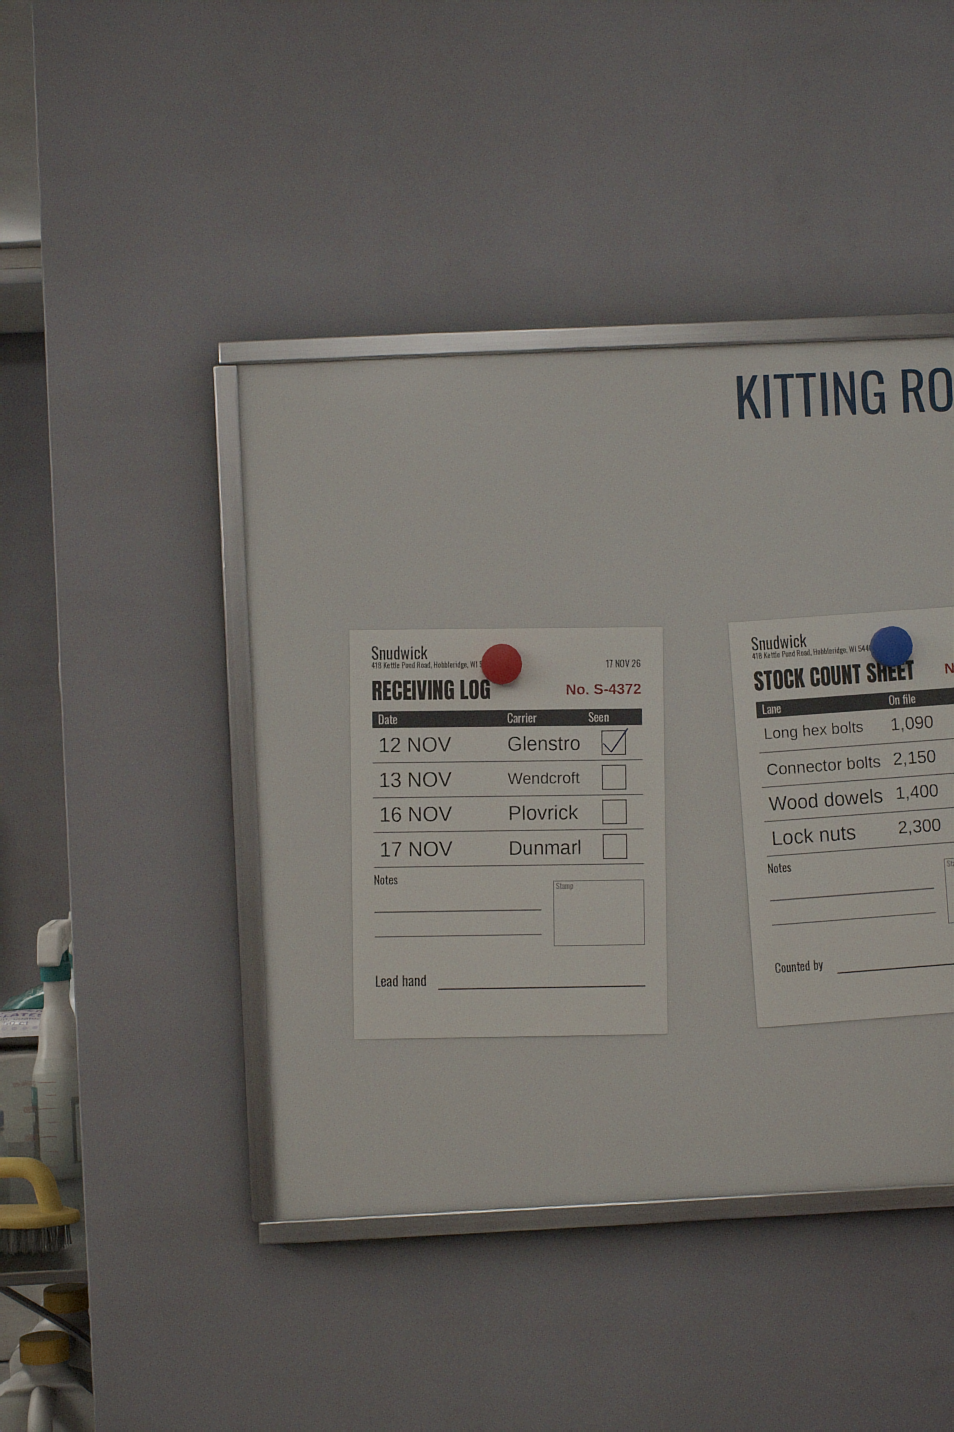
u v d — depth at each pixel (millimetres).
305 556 1660
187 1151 1674
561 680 1666
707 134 1694
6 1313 3493
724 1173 1670
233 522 1654
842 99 1698
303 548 1660
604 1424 1685
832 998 1673
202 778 1676
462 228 1686
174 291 1677
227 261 1679
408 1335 1680
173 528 1676
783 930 1672
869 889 1674
